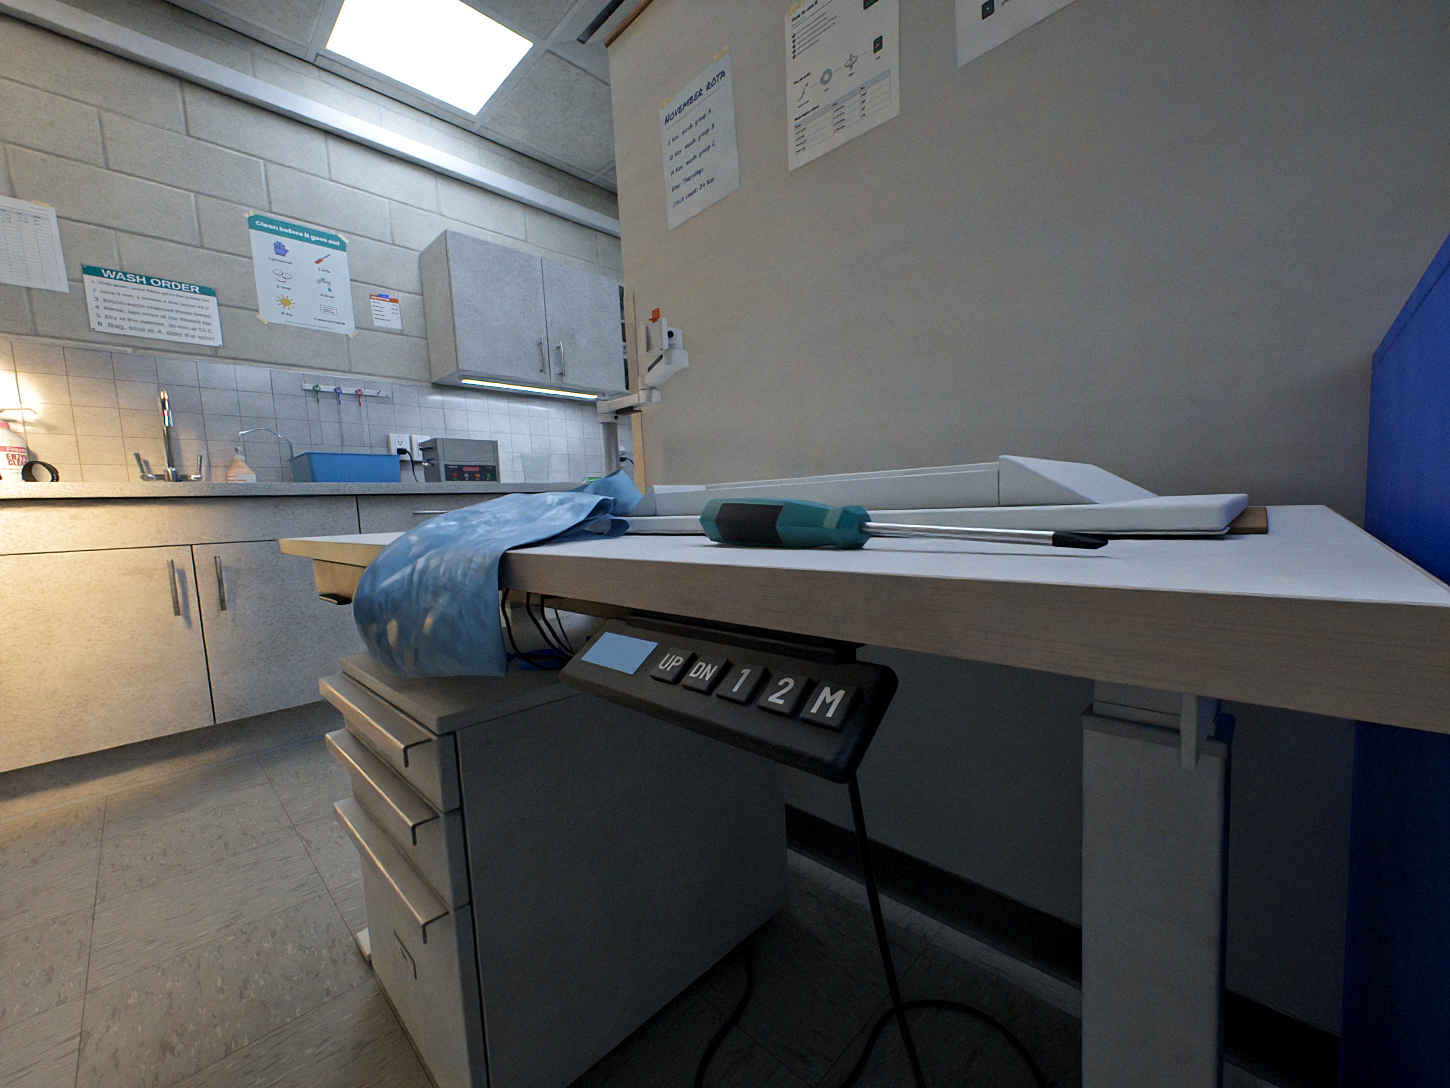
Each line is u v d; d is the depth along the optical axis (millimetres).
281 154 2163
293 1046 773
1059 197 739
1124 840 403
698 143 1159
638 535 499
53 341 1778
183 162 1975
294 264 2199
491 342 2428
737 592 216
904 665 957
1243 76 612
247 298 2103
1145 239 682
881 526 252
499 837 615
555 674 702
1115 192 698
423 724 610
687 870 812
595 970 706
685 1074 713
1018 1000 798
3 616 1363
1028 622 146
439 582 365
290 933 986
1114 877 410
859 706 171
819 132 968
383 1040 776
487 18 2059
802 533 275
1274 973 667
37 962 943
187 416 1991
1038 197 755
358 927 994
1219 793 364
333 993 857
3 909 1080
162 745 1608
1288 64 588
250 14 1994
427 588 367
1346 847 616
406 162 2465
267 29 2063
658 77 1220
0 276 1702
